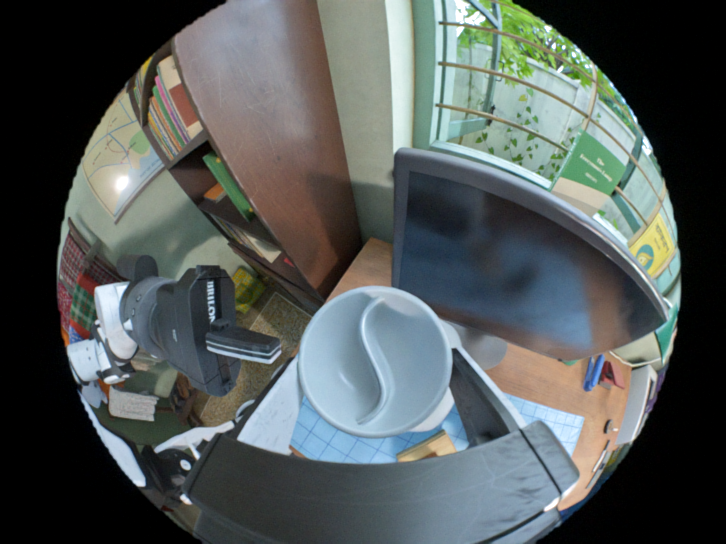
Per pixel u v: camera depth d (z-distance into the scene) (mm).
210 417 820
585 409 176
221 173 292
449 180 101
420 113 308
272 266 725
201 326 95
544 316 153
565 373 254
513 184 79
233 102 115
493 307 195
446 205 119
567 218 69
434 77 215
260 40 69
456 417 274
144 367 506
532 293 139
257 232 404
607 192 121
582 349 149
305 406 314
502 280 150
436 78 222
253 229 413
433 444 237
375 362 84
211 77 68
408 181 117
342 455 254
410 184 118
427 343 90
